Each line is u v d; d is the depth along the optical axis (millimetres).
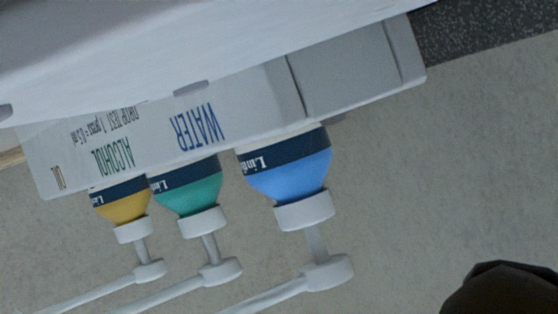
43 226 1352
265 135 376
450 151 1003
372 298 1278
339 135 1195
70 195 1362
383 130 1103
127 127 507
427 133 1028
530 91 854
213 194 552
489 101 913
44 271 1355
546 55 815
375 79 371
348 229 1266
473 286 80
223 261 568
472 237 1026
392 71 373
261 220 1453
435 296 1138
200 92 410
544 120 852
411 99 1029
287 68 359
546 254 923
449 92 965
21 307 1347
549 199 888
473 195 996
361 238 1245
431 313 1160
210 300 1433
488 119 925
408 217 1127
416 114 1032
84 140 581
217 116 404
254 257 1452
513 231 957
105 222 1379
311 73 362
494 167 946
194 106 421
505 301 77
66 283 1365
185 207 552
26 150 720
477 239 1019
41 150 681
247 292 1451
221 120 402
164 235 1407
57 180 672
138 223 670
